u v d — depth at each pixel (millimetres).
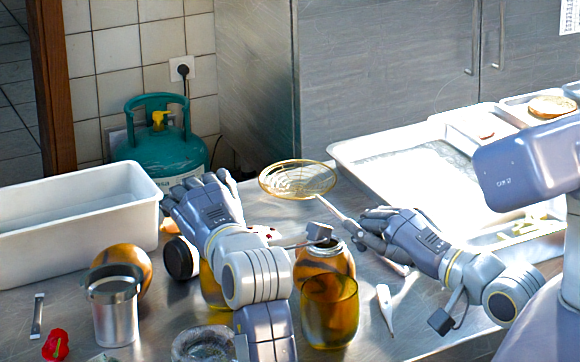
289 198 1889
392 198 1921
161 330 1555
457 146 2118
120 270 1548
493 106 2383
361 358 1504
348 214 1879
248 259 1295
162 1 3704
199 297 1635
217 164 3979
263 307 1290
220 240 1348
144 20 3688
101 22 3611
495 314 1453
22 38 5261
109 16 3620
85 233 1678
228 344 1521
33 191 1759
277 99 3442
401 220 1526
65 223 1647
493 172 1083
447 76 3577
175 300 1626
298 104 3320
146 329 1557
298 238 1394
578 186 1067
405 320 1590
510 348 1059
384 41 3411
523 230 1788
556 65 3816
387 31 3407
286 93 3374
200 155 3589
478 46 3612
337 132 3408
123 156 3533
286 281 1304
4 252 1618
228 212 1424
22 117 4409
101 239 1695
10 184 3874
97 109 3683
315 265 1586
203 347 1518
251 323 1274
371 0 3346
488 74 3666
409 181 1988
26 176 3933
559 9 3755
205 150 3630
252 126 3661
